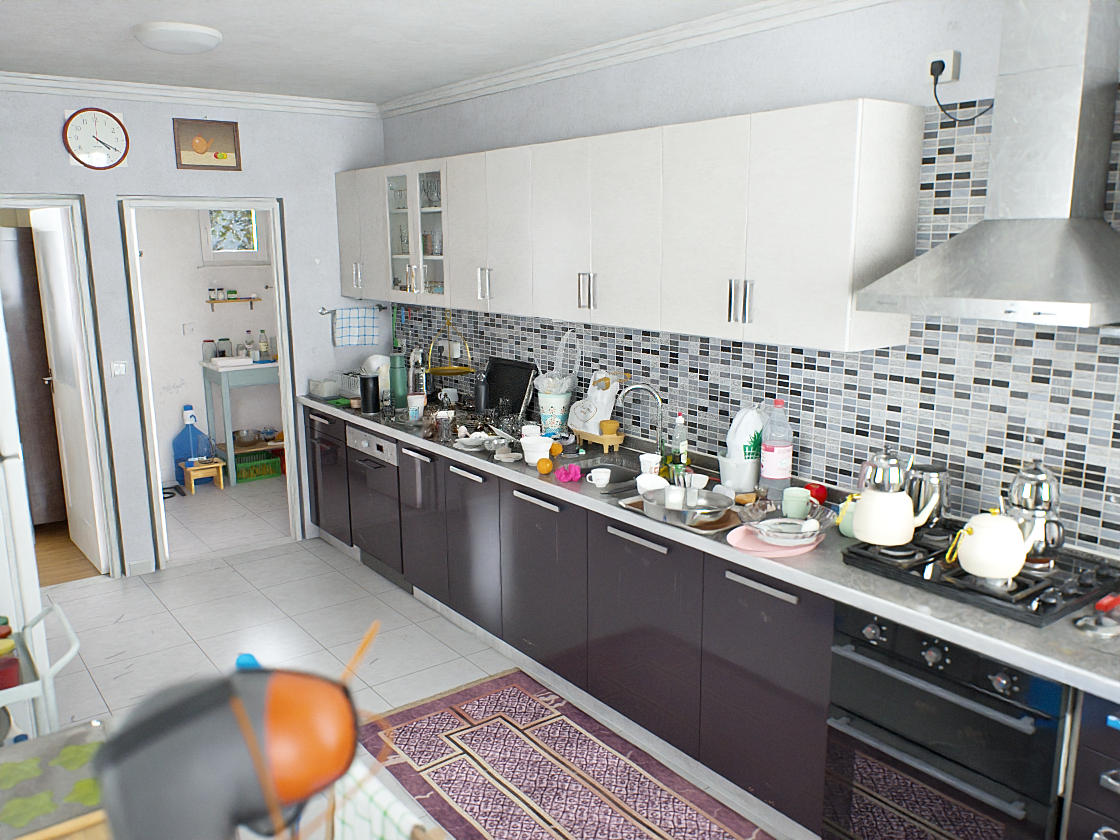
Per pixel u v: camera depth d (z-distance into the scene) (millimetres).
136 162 4734
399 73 4413
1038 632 2156
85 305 4696
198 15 3230
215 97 4873
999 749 2126
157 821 774
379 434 4683
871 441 3059
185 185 4894
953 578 2351
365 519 4963
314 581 4946
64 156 4535
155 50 3826
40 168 4481
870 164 2639
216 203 5005
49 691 2150
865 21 2878
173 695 839
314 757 846
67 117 4491
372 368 5405
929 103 2745
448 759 3244
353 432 4941
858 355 3056
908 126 2720
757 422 3290
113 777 797
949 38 2670
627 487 3338
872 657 2377
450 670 3920
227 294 7015
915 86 2773
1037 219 2342
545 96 4220
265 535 5716
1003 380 2673
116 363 4820
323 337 5498
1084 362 2488
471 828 2865
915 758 2312
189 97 4797
